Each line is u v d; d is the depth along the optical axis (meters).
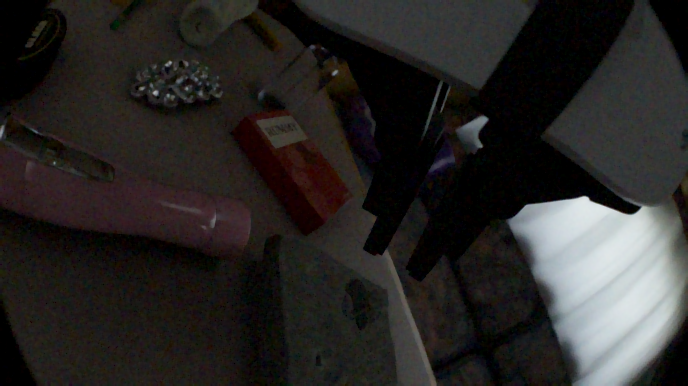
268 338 0.137
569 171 0.069
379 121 0.083
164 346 0.111
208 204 0.137
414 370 0.240
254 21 0.367
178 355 0.113
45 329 0.065
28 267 0.069
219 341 0.134
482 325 1.071
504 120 0.052
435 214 0.115
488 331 1.051
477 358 1.008
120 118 0.148
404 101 0.076
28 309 0.060
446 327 0.907
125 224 0.106
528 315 1.002
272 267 0.158
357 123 1.123
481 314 1.084
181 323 0.124
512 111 0.050
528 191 0.074
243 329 0.149
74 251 0.095
